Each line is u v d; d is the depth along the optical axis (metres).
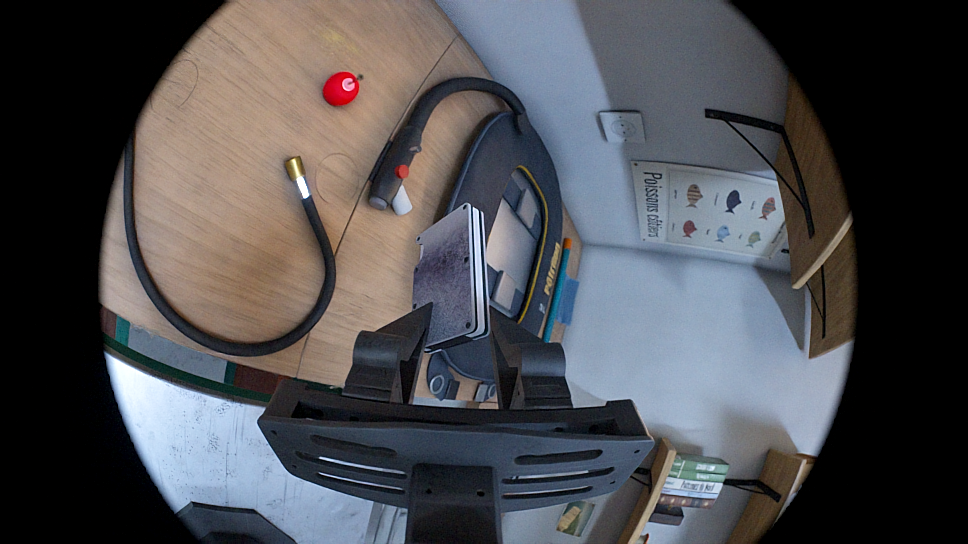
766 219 0.533
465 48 0.432
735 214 0.593
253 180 0.222
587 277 1.074
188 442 0.149
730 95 0.316
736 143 0.405
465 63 0.440
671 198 0.669
